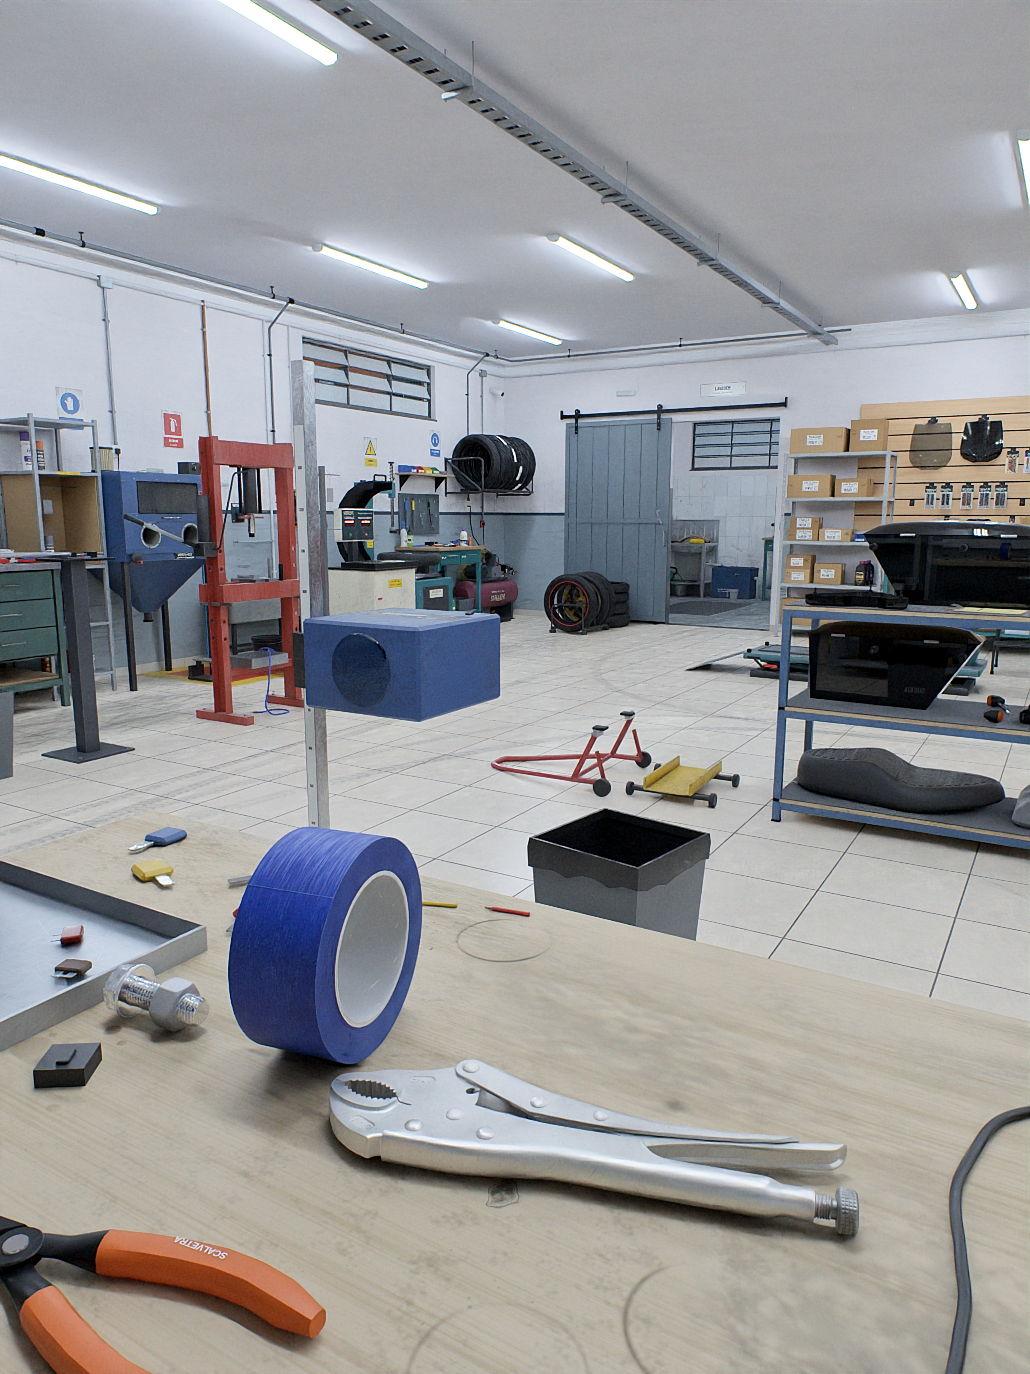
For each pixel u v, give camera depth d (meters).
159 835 0.829
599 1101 0.467
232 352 7.605
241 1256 0.351
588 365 10.531
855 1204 0.375
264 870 0.477
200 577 7.545
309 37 3.595
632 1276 0.359
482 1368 0.320
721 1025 0.537
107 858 0.795
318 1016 0.451
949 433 8.794
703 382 9.907
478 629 2.328
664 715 5.709
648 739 5.092
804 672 7.311
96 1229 0.382
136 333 6.835
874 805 3.603
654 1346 0.329
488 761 4.625
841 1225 0.373
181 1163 0.421
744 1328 0.336
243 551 7.906
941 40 3.627
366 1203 0.397
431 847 3.420
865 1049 0.513
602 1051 0.510
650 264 6.856
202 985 0.581
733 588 13.868
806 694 3.863
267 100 4.170
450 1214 0.391
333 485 8.772
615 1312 0.343
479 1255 0.369
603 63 3.820
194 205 5.585
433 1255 0.369
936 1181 0.411
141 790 4.117
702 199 5.450
